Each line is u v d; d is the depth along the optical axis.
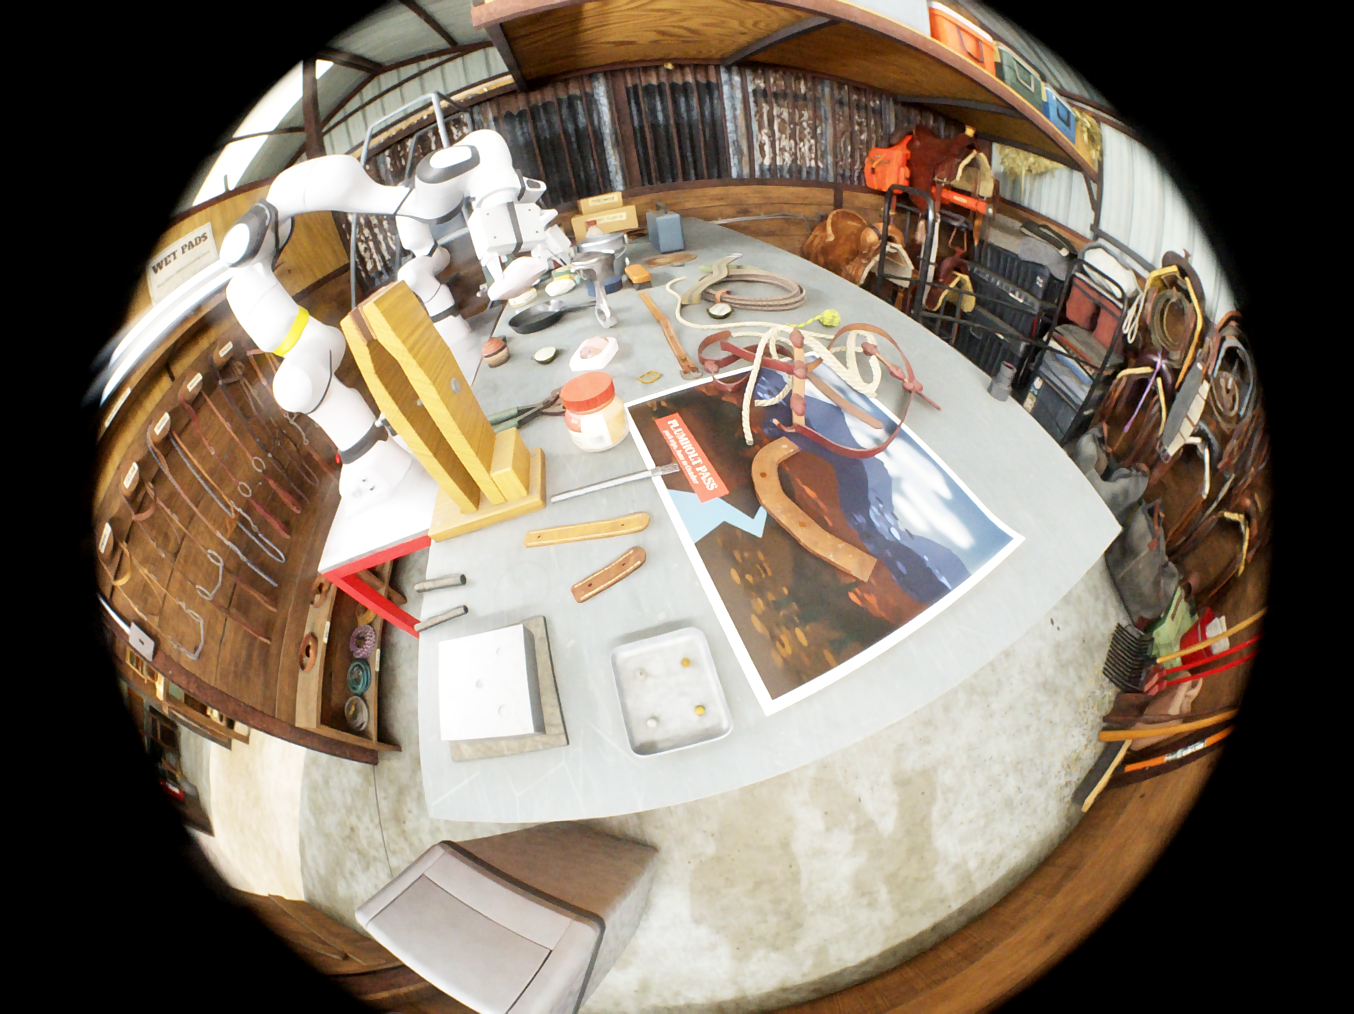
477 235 0.415
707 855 0.786
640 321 0.736
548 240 0.839
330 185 0.204
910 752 0.886
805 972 0.416
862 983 0.305
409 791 0.890
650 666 0.302
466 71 1.449
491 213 0.404
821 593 0.326
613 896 0.430
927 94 0.821
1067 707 0.761
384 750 0.971
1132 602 0.803
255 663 0.545
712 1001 0.363
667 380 0.569
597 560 0.378
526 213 0.448
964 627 0.279
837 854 0.722
